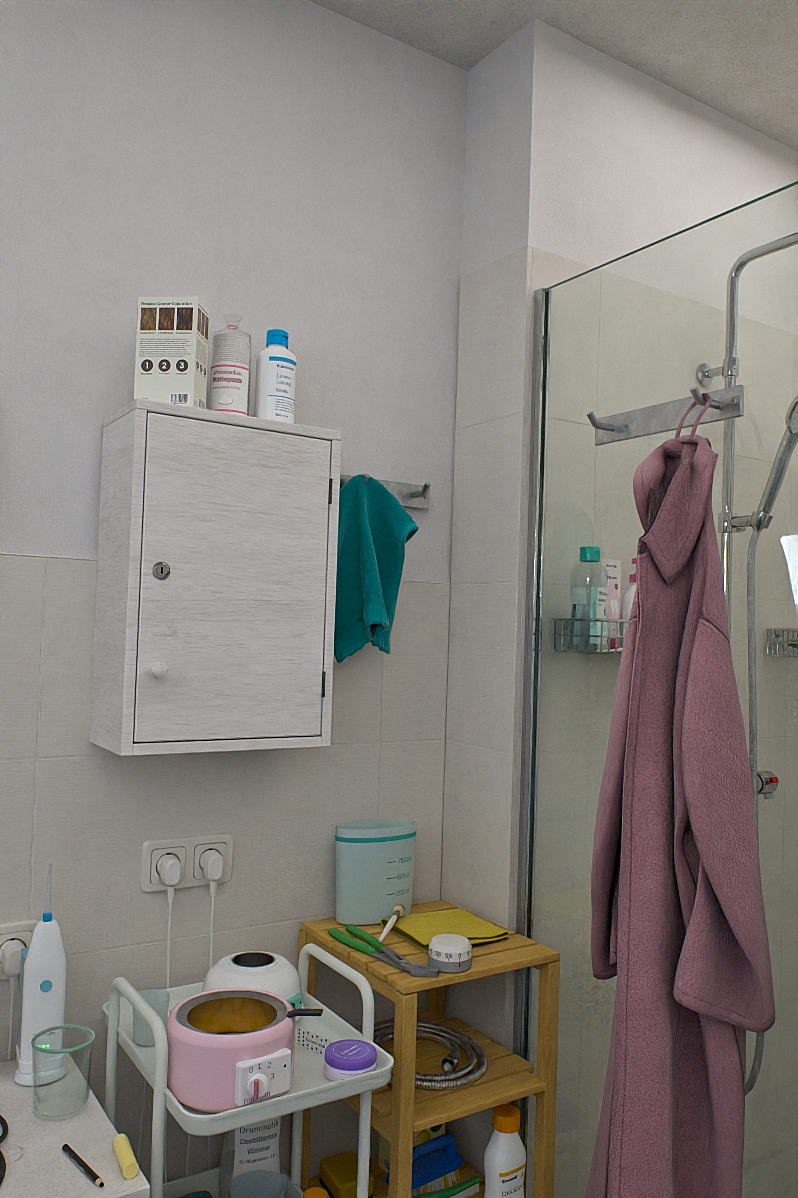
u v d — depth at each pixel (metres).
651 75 1.836
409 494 1.737
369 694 1.696
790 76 1.824
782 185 2.071
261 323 1.595
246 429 1.387
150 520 1.306
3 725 1.355
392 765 1.722
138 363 1.377
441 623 1.785
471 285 1.783
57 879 1.394
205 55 1.543
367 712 1.693
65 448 1.415
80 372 1.428
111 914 1.438
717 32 1.699
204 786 1.522
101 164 1.448
